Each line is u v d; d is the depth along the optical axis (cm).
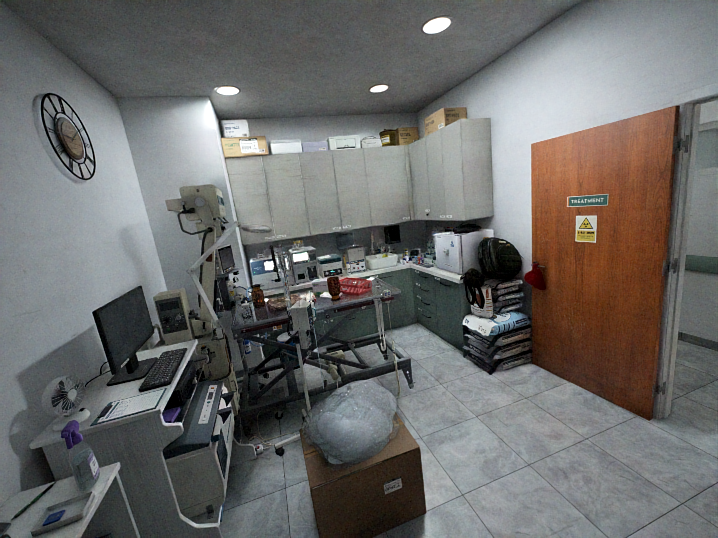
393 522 165.2
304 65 257.3
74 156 185.3
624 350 220.5
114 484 117.5
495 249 297.0
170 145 291.3
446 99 373.6
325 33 214.5
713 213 271.6
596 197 218.5
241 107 334.6
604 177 211.7
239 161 348.4
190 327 240.9
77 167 191.2
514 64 275.1
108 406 135.1
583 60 220.7
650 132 184.4
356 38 226.0
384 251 432.7
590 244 228.6
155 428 132.3
